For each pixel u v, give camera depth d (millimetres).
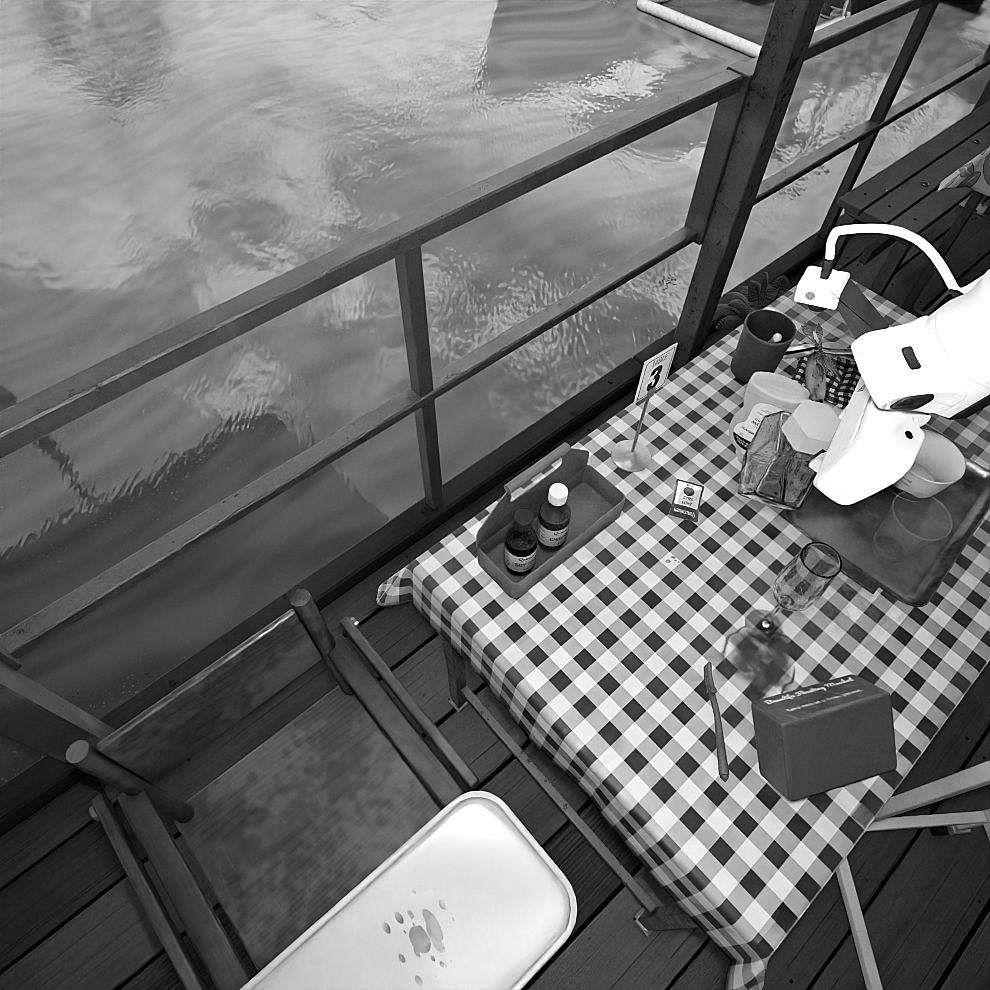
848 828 860
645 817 866
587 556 1088
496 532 1049
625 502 1149
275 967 755
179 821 995
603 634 1011
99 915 1411
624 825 913
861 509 1140
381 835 1000
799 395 1038
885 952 1387
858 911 1260
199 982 741
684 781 893
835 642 1007
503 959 771
